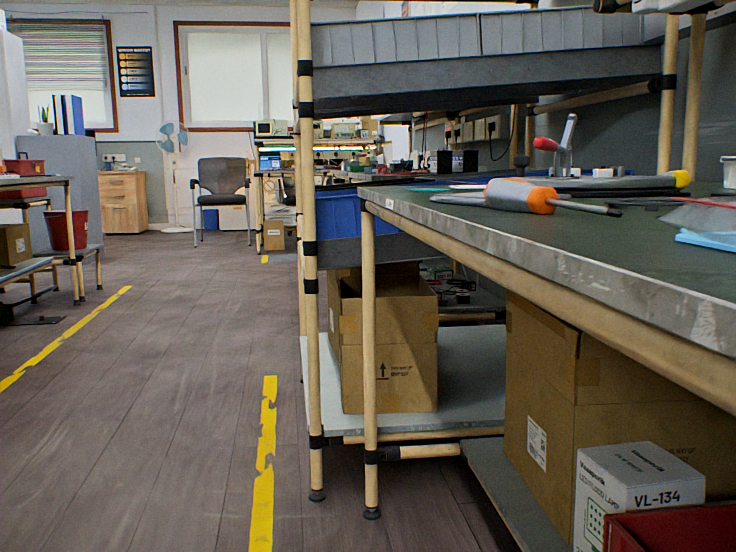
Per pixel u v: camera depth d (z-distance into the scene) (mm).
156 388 2415
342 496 1614
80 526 1496
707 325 245
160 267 5278
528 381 1253
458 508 1551
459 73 1527
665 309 272
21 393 2381
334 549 1393
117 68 7989
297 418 2112
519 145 2690
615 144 1913
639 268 309
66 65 7866
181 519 1519
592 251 368
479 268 556
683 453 1069
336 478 1707
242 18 8067
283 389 2385
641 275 291
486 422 1608
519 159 1050
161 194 8302
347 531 1461
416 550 1386
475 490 1635
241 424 2070
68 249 4024
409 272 2069
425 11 4325
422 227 790
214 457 1839
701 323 248
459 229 590
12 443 1951
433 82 1523
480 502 1577
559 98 2288
